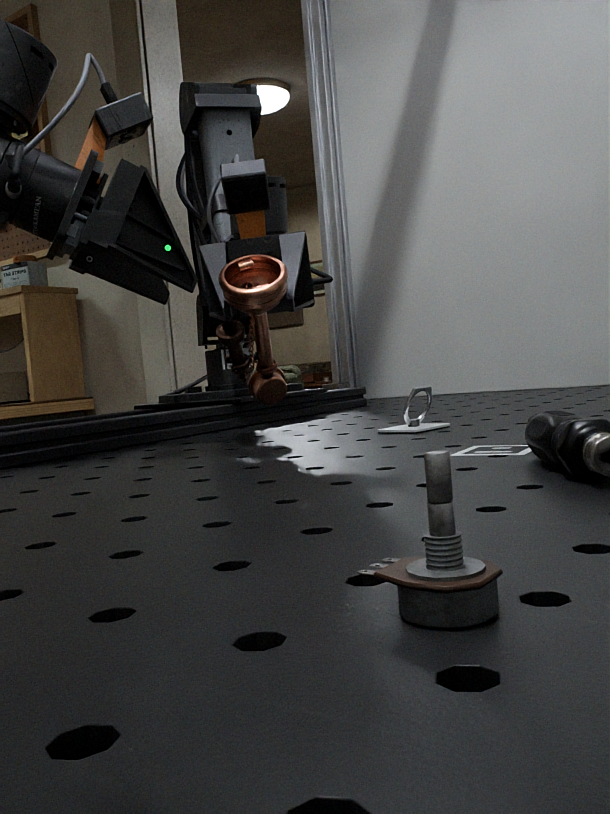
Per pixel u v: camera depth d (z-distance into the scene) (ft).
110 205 1.743
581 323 3.817
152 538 0.966
